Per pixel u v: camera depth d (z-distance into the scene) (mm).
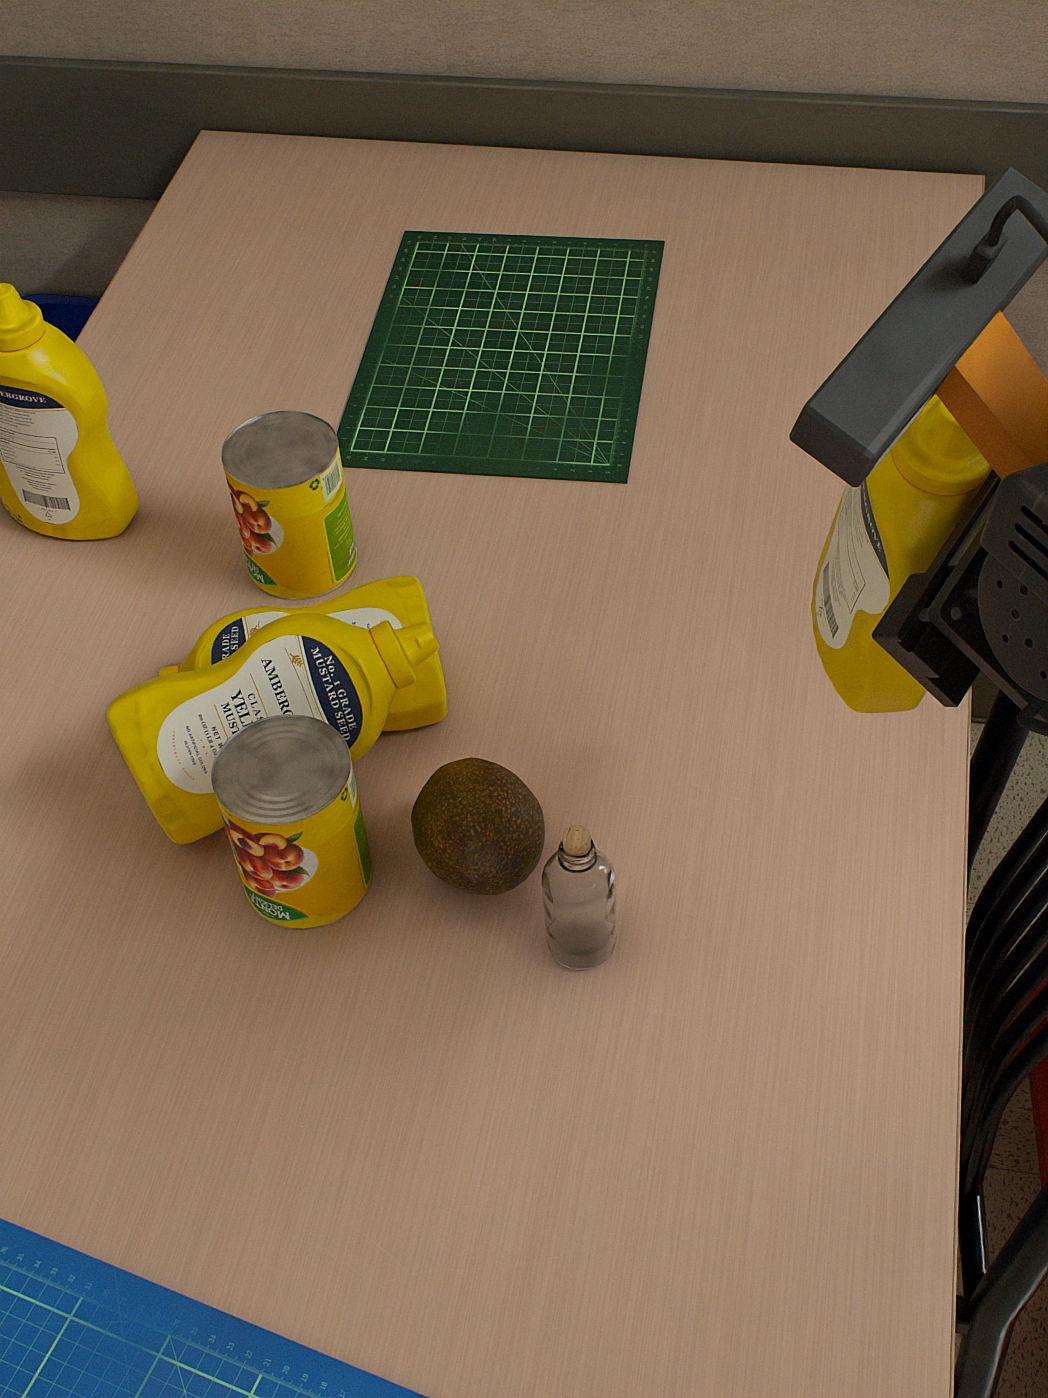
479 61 1459
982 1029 1196
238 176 1484
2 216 1680
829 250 1364
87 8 1489
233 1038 909
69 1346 799
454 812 912
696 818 991
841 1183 837
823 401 552
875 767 1009
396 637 968
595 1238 824
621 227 1401
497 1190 844
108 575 1154
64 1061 905
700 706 1048
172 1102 885
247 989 929
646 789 1007
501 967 930
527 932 944
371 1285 815
